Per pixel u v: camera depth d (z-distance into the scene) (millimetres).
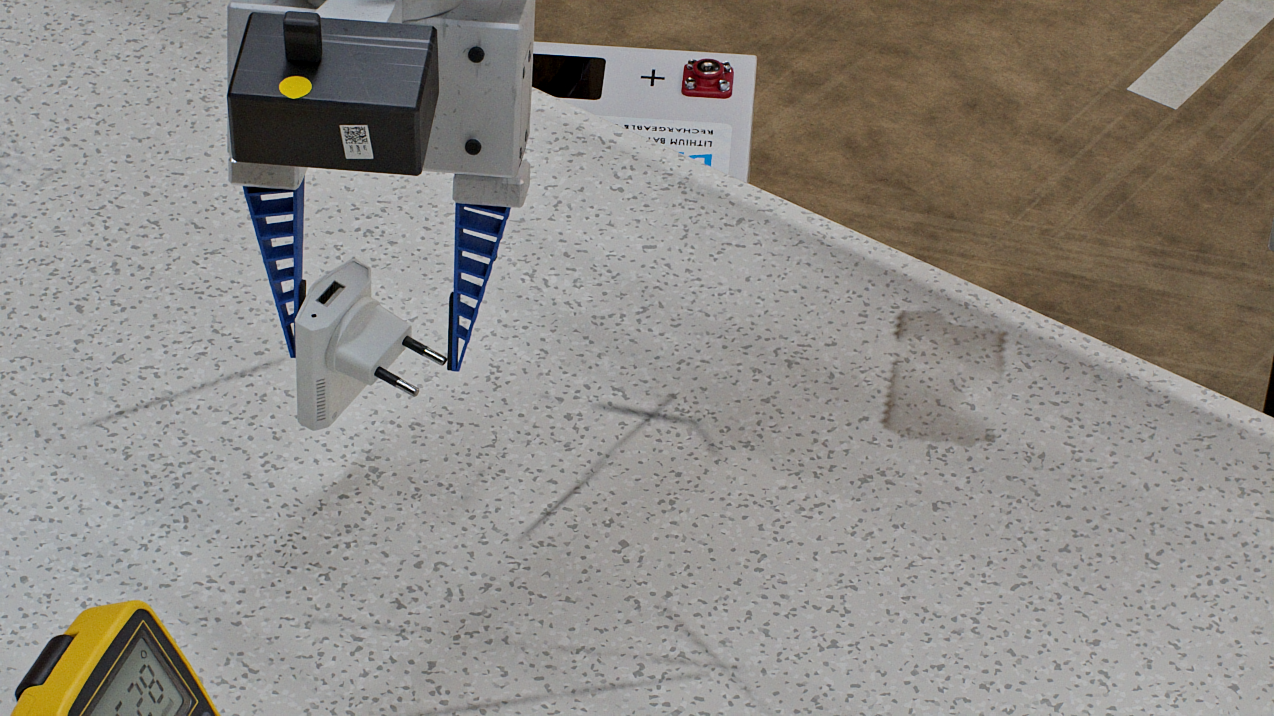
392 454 1414
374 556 1366
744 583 1359
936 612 1349
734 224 1541
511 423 1431
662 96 2637
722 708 1306
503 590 1353
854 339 1480
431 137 1269
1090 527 1390
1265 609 1355
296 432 1424
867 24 3084
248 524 1379
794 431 1432
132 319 1478
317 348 1324
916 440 1429
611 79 2653
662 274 1512
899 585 1361
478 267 1316
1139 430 1437
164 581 1352
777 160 2921
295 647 1326
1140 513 1397
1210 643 1339
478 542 1374
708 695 1311
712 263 1518
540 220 1540
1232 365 2723
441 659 1322
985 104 2992
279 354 1462
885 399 1449
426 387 1448
